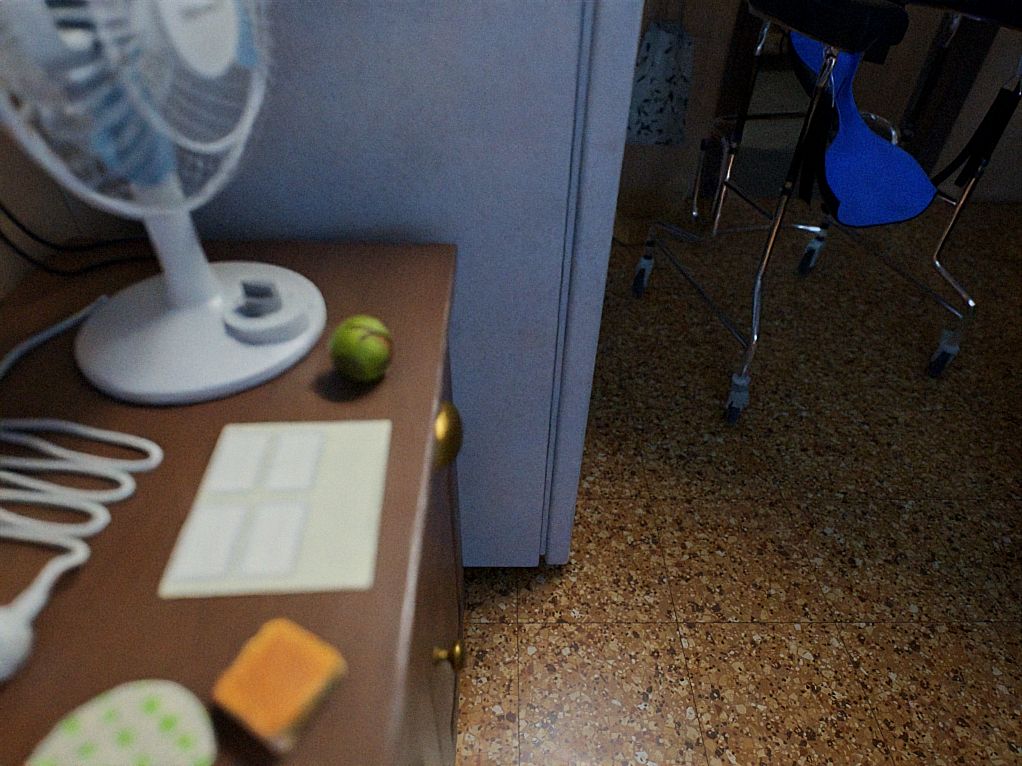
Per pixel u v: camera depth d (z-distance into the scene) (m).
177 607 0.378
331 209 0.805
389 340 0.539
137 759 0.311
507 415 1.052
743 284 2.323
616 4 0.659
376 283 0.658
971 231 2.689
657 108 2.490
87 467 0.451
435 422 0.507
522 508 1.218
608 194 0.797
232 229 0.822
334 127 0.738
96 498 0.432
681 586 1.368
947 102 2.611
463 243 0.839
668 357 1.981
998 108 1.512
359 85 0.708
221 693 0.322
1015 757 1.122
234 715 0.330
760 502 1.550
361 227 0.822
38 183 0.688
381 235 0.830
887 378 1.926
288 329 0.543
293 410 0.510
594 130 0.744
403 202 0.800
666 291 2.274
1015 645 1.282
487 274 0.871
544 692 1.190
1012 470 1.648
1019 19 1.399
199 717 0.328
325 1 0.654
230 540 0.412
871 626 1.307
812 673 1.229
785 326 2.124
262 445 0.477
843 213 1.625
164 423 0.495
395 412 0.511
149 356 0.520
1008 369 1.972
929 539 1.477
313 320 0.578
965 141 2.731
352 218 0.814
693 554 1.431
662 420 1.763
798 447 1.695
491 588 1.354
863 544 1.462
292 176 0.776
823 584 1.380
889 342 2.068
